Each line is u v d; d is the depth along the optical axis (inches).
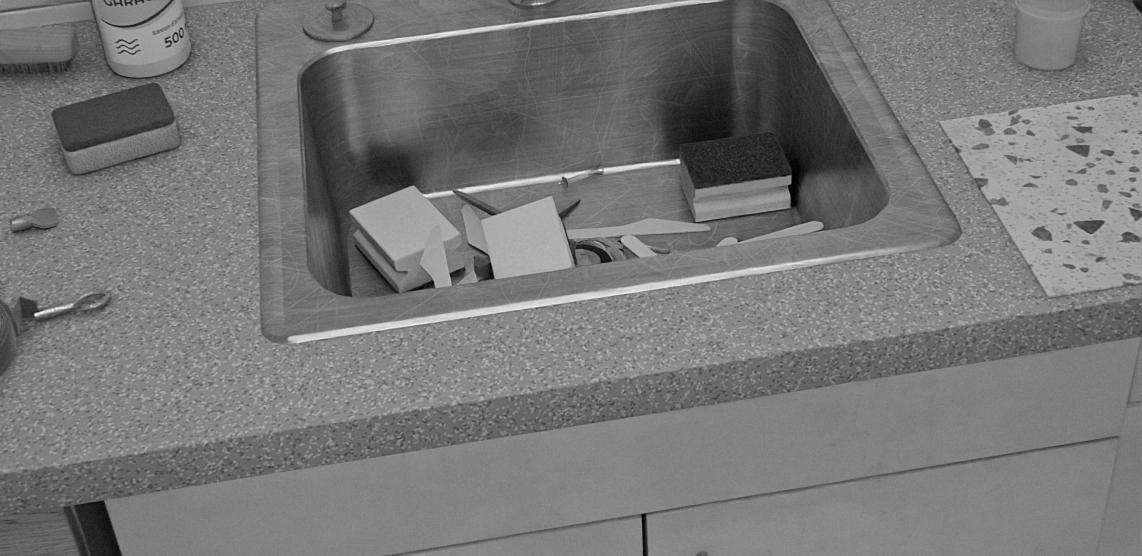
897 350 46.30
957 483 52.51
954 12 59.80
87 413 45.07
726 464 50.17
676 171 64.32
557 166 64.12
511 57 61.22
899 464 51.51
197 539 48.24
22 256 50.91
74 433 44.46
